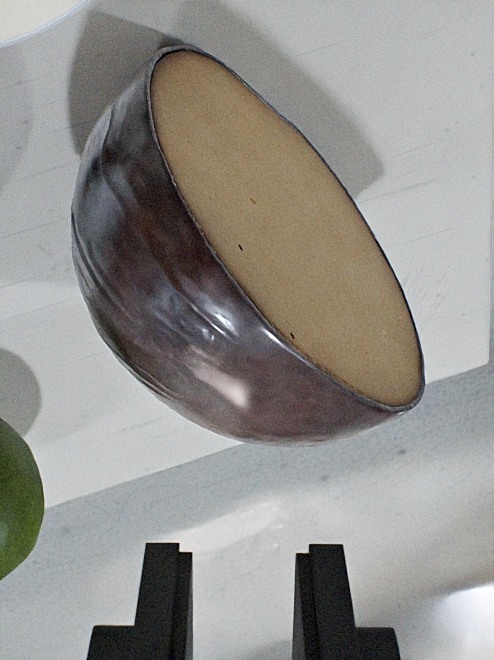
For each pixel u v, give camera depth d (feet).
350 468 6.833
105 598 7.033
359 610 8.059
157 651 0.467
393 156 1.329
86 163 1.013
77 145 1.193
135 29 1.119
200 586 7.251
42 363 1.397
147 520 6.605
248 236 0.975
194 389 0.975
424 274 1.485
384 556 7.650
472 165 1.375
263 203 1.047
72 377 1.429
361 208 1.371
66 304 1.341
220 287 0.899
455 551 7.875
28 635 7.067
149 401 1.501
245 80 1.197
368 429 1.038
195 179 0.948
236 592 7.425
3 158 1.178
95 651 0.507
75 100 1.155
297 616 0.529
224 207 0.966
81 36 1.108
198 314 0.915
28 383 1.414
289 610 7.779
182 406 1.019
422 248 1.450
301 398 0.968
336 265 1.117
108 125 0.988
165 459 1.595
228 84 1.147
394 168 1.342
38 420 1.465
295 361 0.928
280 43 1.178
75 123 1.173
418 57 1.241
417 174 1.359
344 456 6.731
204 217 0.922
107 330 1.016
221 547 7.017
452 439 6.931
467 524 7.672
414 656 8.801
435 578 8.056
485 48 1.259
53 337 1.372
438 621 8.517
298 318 0.967
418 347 1.189
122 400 1.485
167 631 0.479
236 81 1.172
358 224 1.247
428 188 1.380
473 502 7.501
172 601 0.499
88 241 0.992
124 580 6.959
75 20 1.095
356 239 1.213
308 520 7.089
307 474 6.749
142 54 1.141
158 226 0.914
